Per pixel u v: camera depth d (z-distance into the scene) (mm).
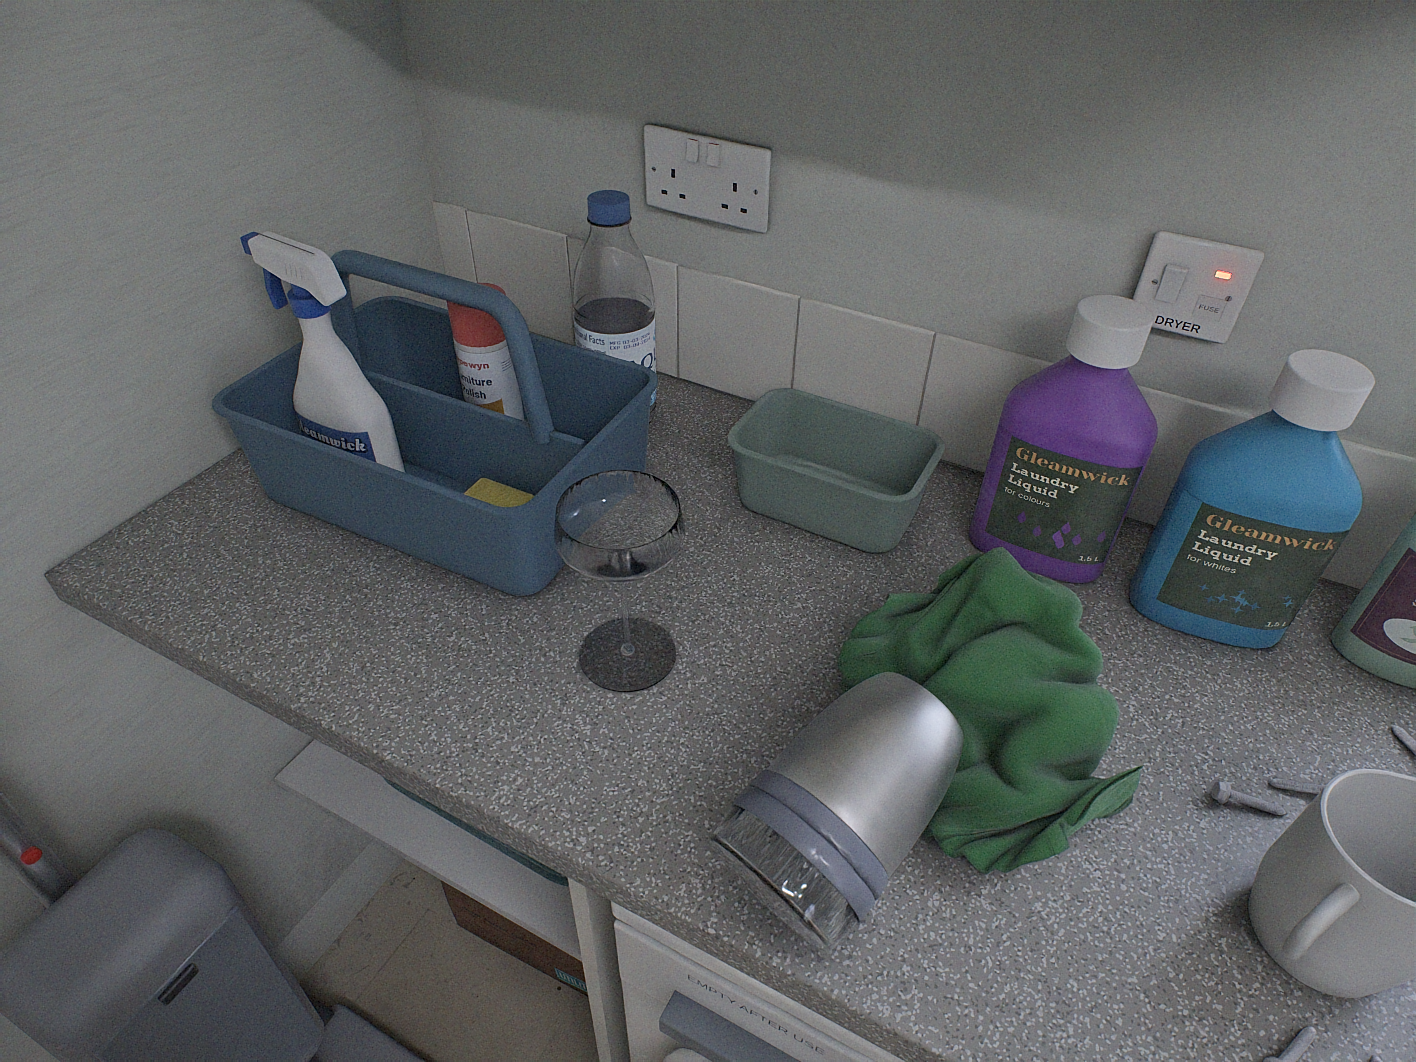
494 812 706
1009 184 841
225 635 833
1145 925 650
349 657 816
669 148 964
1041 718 683
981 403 979
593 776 731
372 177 1088
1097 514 841
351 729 760
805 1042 692
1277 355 818
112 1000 862
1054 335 903
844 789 587
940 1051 587
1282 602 800
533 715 774
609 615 860
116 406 903
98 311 857
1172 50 724
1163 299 817
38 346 821
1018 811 660
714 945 650
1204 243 778
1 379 803
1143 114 758
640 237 1069
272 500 972
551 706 781
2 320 788
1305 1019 605
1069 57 760
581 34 954
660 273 1078
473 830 1195
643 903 666
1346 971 585
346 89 1016
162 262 896
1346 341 785
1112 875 678
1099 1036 595
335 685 793
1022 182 834
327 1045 1342
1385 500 841
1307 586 788
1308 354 717
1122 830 705
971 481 1019
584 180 1059
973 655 719
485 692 791
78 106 786
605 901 825
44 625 911
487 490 935
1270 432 733
